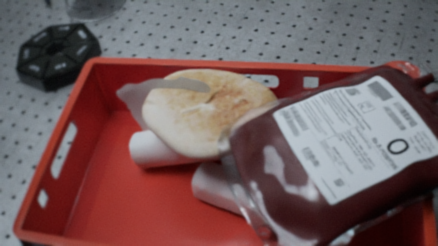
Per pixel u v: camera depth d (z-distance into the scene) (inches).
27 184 23.26
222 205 21.83
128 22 32.09
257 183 18.47
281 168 18.27
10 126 25.94
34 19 32.82
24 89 27.97
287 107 20.06
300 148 18.53
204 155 19.91
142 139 22.97
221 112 21.52
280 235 17.40
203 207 22.41
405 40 30.34
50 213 20.23
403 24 31.42
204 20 31.99
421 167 18.08
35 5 34.08
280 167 18.31
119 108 26.38
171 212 22.22
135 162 23.14
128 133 25.46
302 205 17.32
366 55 29.43
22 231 17.77
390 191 17.43
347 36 30.64
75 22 32.34
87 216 21.98
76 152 22.76
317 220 17.07
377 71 21.54
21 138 25.34
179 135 20.30
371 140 18.60
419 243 18.42
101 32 31.47
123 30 31.53
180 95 22.03
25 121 26.20
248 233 21.48
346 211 17.06
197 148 19.95
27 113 26.62
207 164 22.17
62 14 33.05
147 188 23.11
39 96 27.54
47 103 27.28
